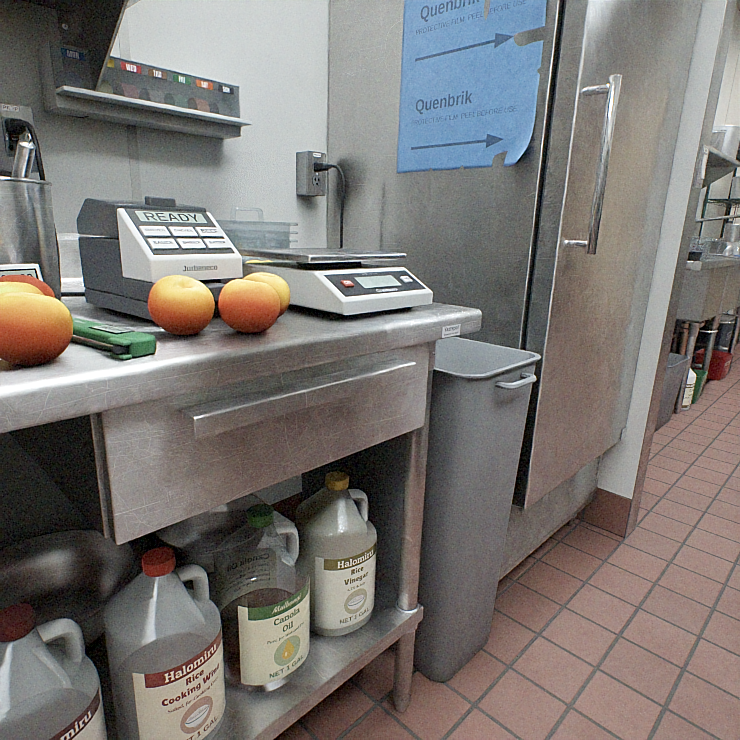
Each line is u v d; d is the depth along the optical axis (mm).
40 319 457
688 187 1520
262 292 620
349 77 1431
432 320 815
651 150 1379
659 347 1647
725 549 1785
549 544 1781
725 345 4275
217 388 590
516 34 1095
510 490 1212
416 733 1101
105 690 867
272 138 1407
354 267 876
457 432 1023
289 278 816
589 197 1169
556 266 1126
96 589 1069
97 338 545
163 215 719
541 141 1097
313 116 1486
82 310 776
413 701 1175
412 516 1005
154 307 595
